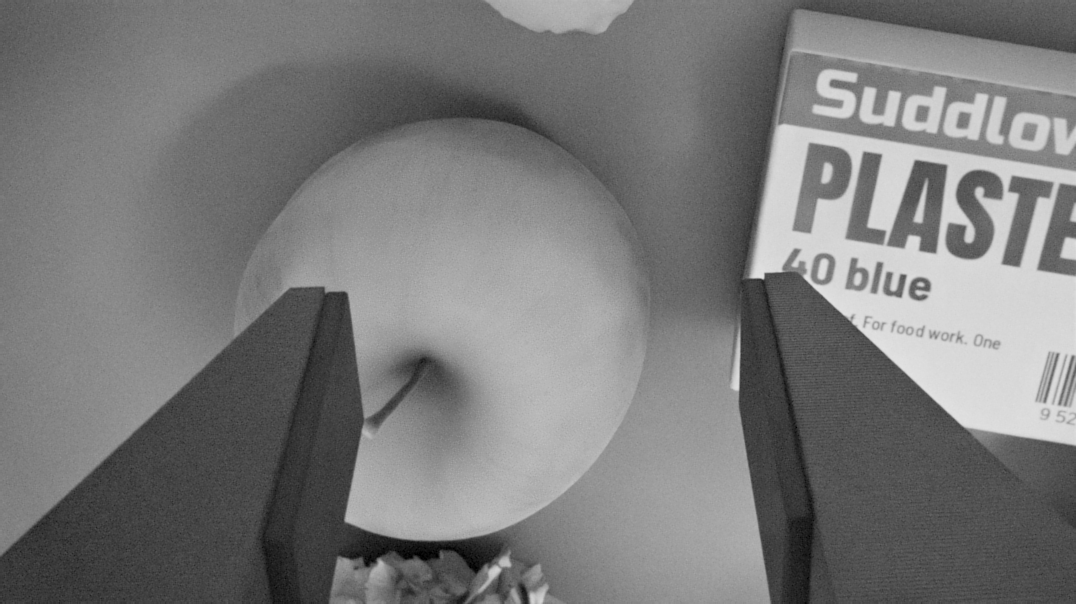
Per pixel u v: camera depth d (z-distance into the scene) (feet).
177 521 0.340
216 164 1.016
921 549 0.335
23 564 0.327
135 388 1.090
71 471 1.122
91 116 1.007
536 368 0.824
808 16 0.931
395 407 0.840
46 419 1.105
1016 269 0.911
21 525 1.144
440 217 0.817
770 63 0.965
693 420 1.073
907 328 0.931
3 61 0.995
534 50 0.971
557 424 0.842
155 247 1.043
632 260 0.917
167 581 0.323
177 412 0.376
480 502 0.856
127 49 0.987
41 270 1.056
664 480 1.094
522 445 0.841
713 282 1.029
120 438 1.108
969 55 0.906
